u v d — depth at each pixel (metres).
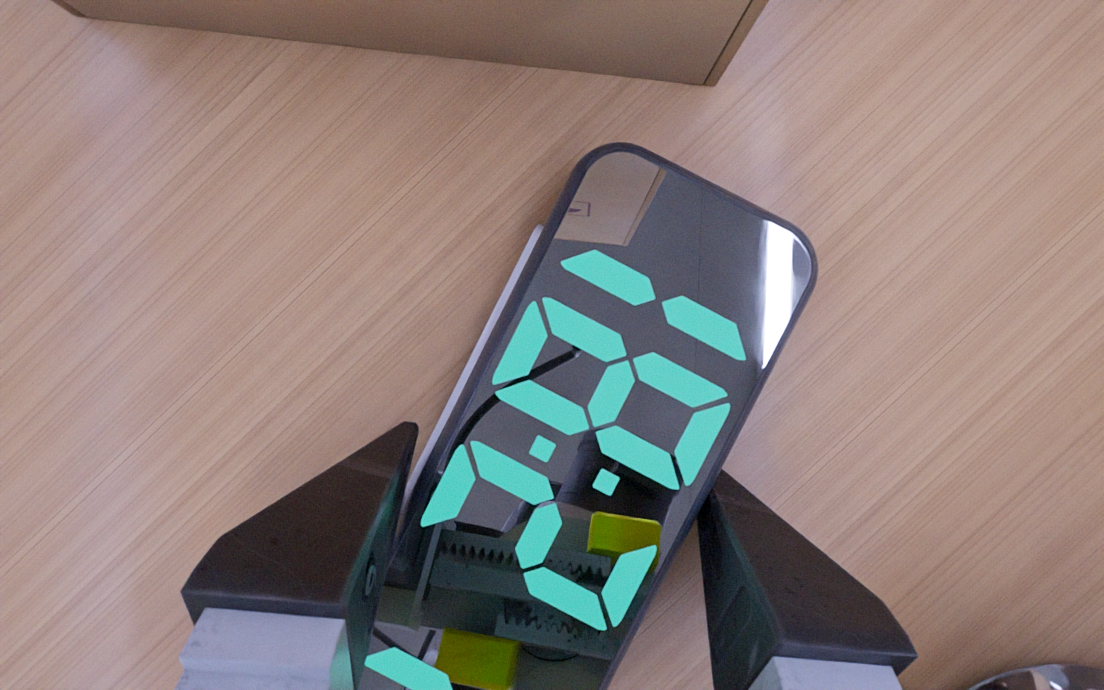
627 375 0.134
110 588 0.162
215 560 0.097
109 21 0.156
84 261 0.158
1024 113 0.158
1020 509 0.163
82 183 0.157
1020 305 0.160
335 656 0.092
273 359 0.159
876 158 0.159
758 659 0.106
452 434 0.135
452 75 0.157
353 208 0.158
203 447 0.160
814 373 0.161
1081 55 0.158
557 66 0.155
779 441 0.161
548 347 0.134
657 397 0.134
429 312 0.159
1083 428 0.162
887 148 0.159
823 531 0.162
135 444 0.160
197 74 0.156
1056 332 0.161
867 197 0.159
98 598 0.162
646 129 0.158
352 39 0.151
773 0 0.157
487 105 0.157
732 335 0.133
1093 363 0.161
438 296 0.159
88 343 0.159
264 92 0.157
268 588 0.094
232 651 0.089
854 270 0.160
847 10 0.157
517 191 0.158
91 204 0.157
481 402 0.134
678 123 0.158
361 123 0.157
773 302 0.133
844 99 0.158
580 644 0.136
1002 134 0.159
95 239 0.158
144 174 0.157
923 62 0.158
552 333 0.134
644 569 0.135
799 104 0.158
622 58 0.146
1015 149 0.159
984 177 0.159
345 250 0.158
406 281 0.159
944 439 0.162
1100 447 0.162
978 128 0.159
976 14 0.157
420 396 0.160
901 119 0.158
